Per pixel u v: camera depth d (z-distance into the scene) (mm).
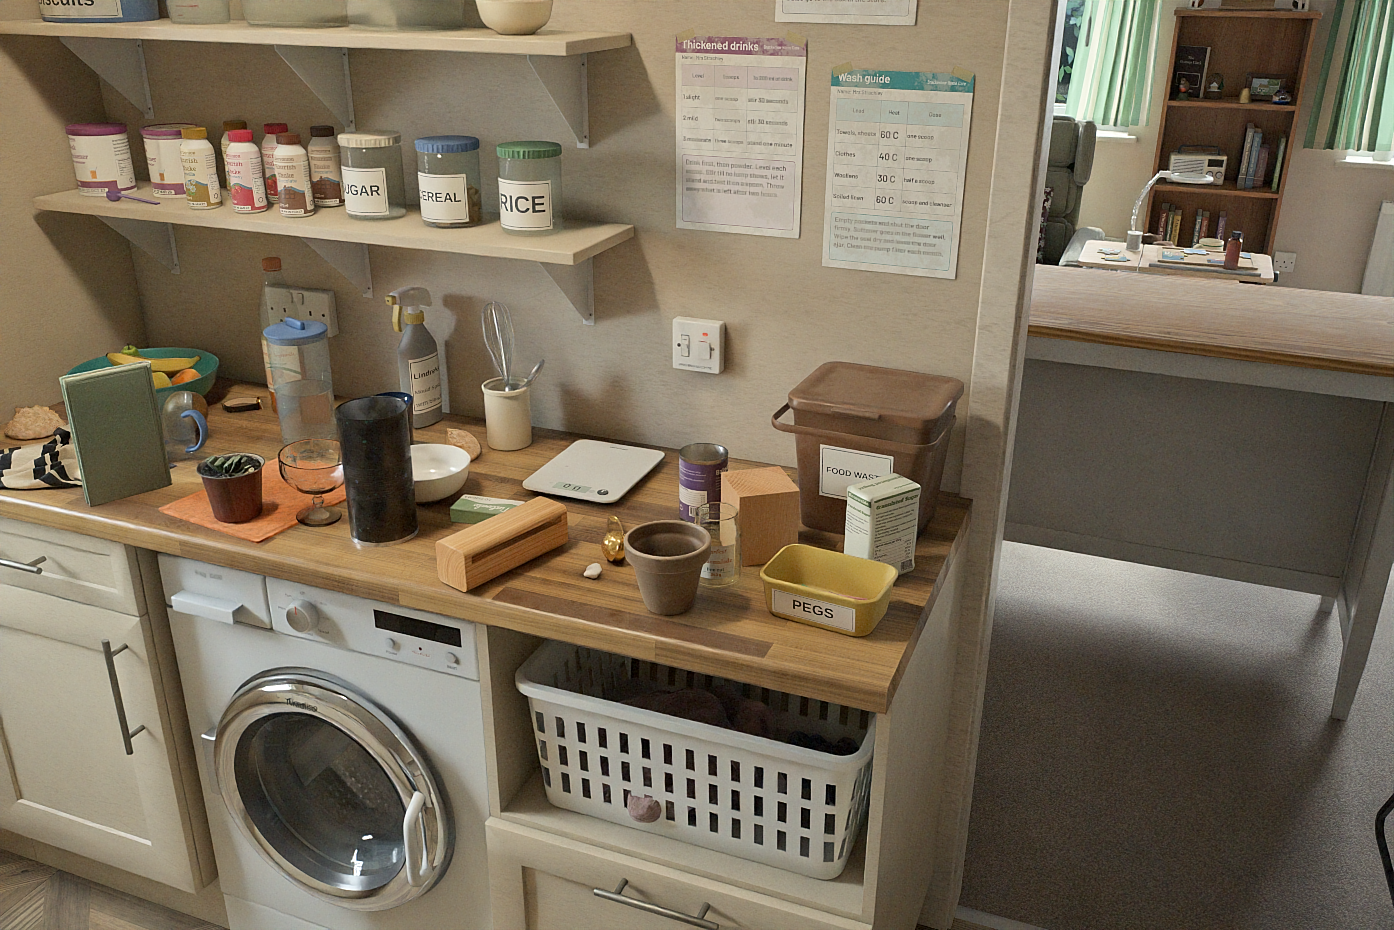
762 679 1497
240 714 1921
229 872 2171
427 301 2159
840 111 1798
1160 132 5097
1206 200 5376
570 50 1702
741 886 1690
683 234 1968
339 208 2104
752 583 1671
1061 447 3243
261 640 1908
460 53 1997
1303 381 2668
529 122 1997
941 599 1764
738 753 1639
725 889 1686
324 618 1831
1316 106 5036
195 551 1799
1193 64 5112
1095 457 3217
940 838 2204
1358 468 2974
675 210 1957
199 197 2071
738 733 1620
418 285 2200
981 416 1878
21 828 2299
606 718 1704
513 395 2067
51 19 2033
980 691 2110
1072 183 5089
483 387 2083
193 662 1991
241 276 2348
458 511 1835
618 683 2066
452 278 2167
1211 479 3121
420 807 1827
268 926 2191
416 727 1849
